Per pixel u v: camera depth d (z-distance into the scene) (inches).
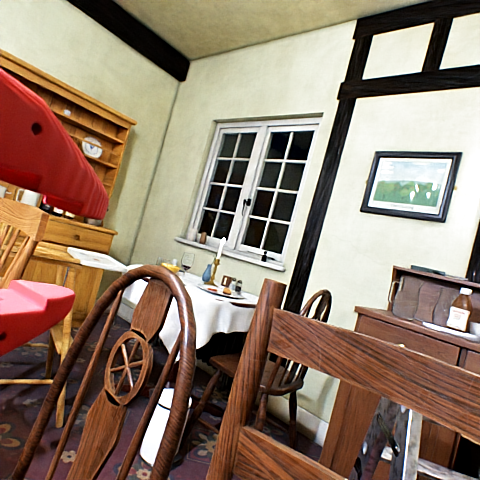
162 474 18.53
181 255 129.09
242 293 89.72
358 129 93.58
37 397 70.95
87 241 115.19
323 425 83.52
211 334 68.68
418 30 88.44
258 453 15.37
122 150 129.08
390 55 91.94
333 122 98.80
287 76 113.40
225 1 108.24
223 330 69.64
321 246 93.67
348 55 100.20
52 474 25.27
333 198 94.24
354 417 61.32
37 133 2.05
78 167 2.38
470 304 59.62
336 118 98.18
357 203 89.62
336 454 62.08
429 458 53.38
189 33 130.44
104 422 23.55
